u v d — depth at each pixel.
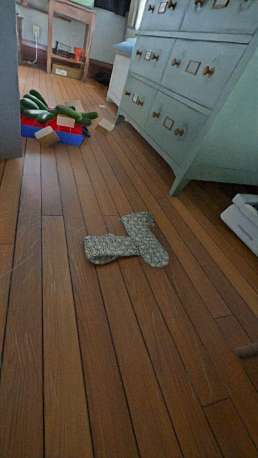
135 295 0.507
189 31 0.843
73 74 2.884
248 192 1.204
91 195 0.795
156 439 0.320
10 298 0.431
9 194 0.685
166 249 0.661
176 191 0.922
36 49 2.961
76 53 2.731
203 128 0.762
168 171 1.161
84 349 0.391
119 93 1.950
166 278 0.570
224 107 0.685
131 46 1.525
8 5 0.547
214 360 0.432
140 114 1.233
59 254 0.547
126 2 2.802
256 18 0.584
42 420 0.307
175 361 0.413
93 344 0.402
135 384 0.368
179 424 0.340
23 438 0.289
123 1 2.795
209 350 0.446
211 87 0.731
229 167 0.898
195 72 0.799
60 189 0.777
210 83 0.735
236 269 0.667
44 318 0.417
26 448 0.283
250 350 0.424
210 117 0.732
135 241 0.628
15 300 0.430
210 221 0.858
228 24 0.669
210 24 0.740
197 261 0.653
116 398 0.347
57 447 0.290
